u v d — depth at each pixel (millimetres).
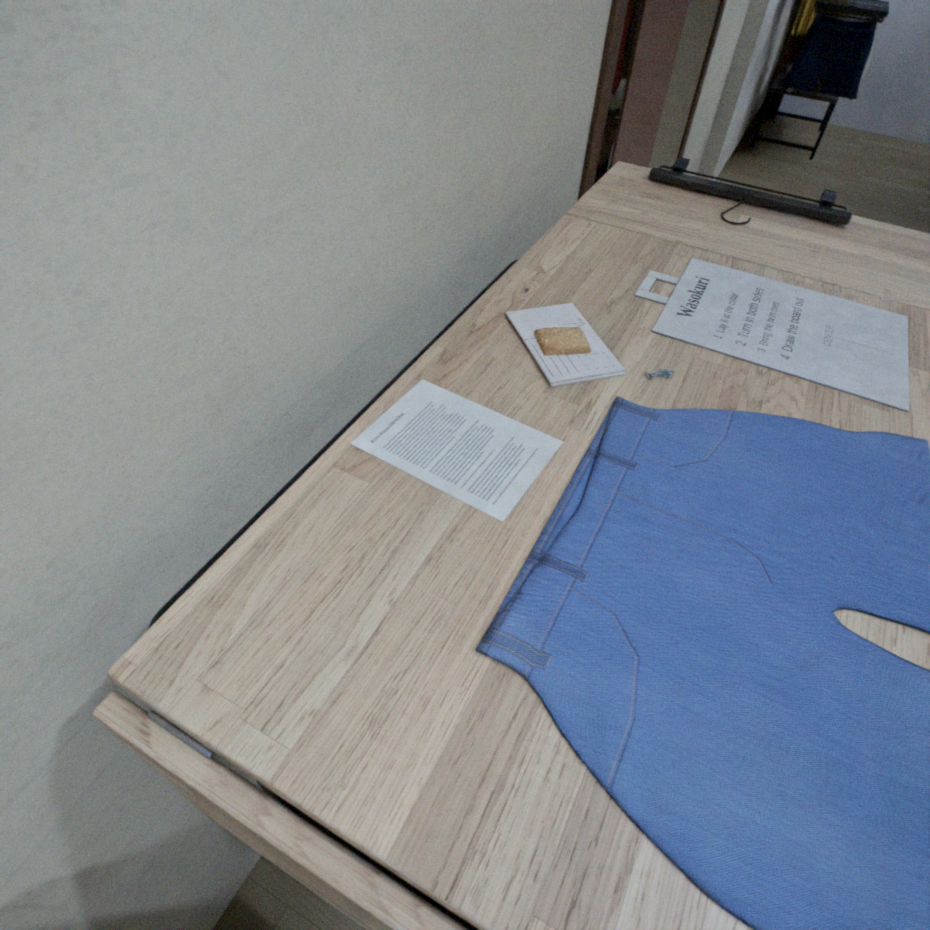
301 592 475
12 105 322
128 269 423
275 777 381
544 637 449
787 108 4498
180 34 391
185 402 519
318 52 504
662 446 601
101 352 428
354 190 619
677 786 382
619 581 488
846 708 422
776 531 532
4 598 430
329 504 539
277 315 585
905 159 3955
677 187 1097
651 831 365
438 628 459
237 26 427
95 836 627
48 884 586
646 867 354
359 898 356
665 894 345
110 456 469
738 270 875
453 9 653
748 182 3512
